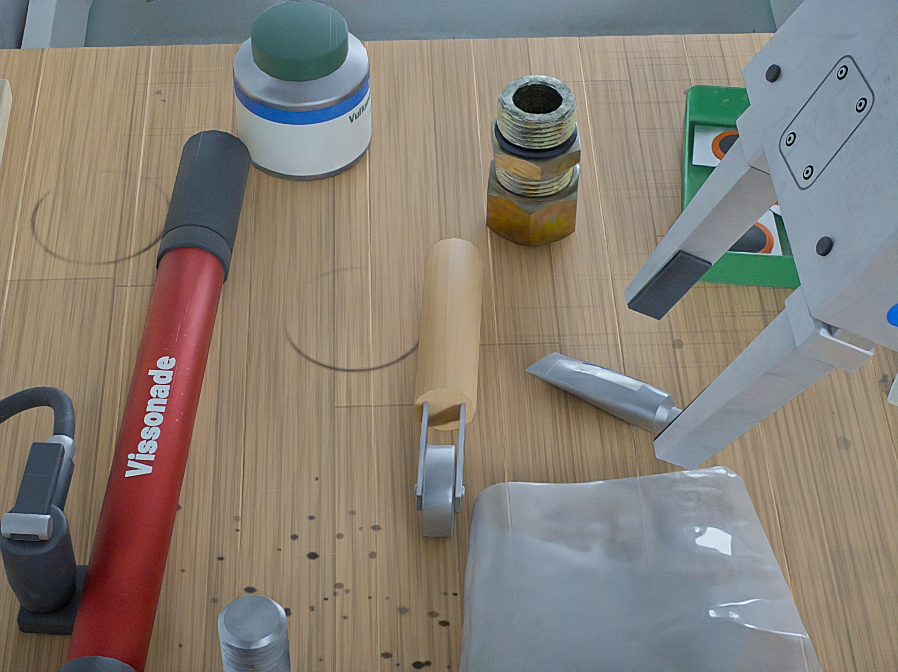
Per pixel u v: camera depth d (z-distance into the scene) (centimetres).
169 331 72.3
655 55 87.8
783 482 71.0
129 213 80.6
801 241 62.9
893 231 59.1
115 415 73.1
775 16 127.8
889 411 73.4
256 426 72.7
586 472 71.3
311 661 65.7
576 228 80.1
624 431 72.7
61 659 65.6
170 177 82.1
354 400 73.6
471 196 81.4
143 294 77.4
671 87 86.3
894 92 61.2
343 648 66.0
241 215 80.5
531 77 77.1
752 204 70.4
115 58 87.4
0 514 69.8
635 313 76.8
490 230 80.0
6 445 72.0
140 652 63.6
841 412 73.4
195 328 72.9
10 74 86.6
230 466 71.4
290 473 71.2
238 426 72.7
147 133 84.0
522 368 74.8
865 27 63.5
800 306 63.6
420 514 70.0
